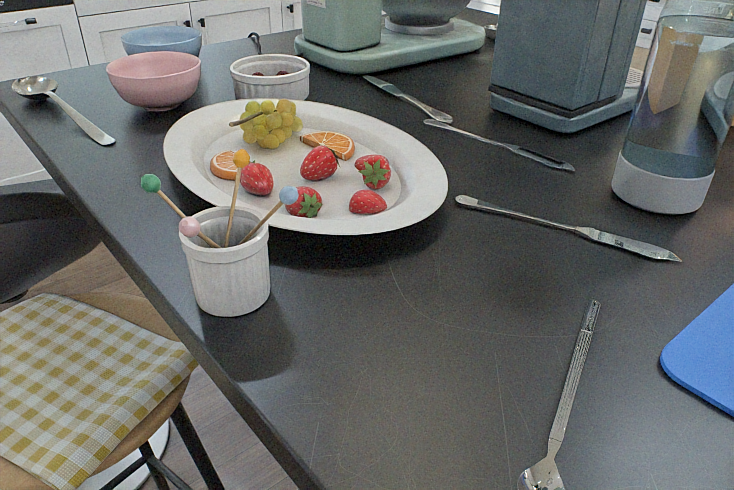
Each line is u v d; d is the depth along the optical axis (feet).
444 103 2.621
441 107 2.577
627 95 2.493
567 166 2.061
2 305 3.639
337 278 1.505
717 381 1.195
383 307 1.409
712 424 1.120
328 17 2.852
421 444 1.076
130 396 2.200
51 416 2.165
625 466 1.040
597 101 2.345
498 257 1.595
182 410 2.608
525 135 2.321
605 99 2.368
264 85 2.487
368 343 1.302
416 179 1.834
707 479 1.018
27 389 2.275
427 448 1.069
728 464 1.044
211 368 1.290
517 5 2.254
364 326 1.350
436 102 2.631
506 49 2.366
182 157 1.939
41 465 1.974
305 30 3.042
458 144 2.237
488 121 2.443
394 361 1.256
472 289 1.473
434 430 1.103
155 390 2.248
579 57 2.128
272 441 1.121
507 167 2.072
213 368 1.276
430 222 1.746
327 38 2.918
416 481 1.011
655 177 1.738
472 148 2.207
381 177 1.818
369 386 1.195
